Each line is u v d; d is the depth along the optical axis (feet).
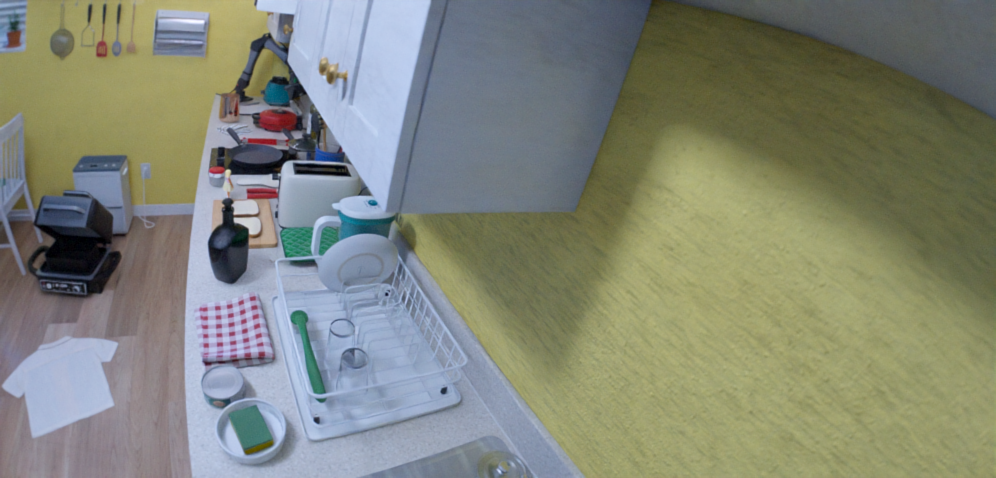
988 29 0.370
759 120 1.352
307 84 2.905
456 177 1.635
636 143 1.829
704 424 1.556
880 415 0.972
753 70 1.347
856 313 1.080
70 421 3.451
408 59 1.341
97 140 6.426
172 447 3.999
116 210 6.607
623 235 1.916
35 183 5.799
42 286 4.674
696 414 1.592
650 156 1.772
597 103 1.835
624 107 1.870
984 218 0.714
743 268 1.438
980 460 0.627
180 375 4.969
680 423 1.655
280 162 5.417
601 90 1.805
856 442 1.029
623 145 1.890
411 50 1.321
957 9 0.405
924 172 0.879
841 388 1.104
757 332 1.387
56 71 5.202
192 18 6.394
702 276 1.586
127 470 3.423
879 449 0.953
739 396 1.435
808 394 1.204
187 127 7.572
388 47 1.565
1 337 3.658
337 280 3.107
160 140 7.331
